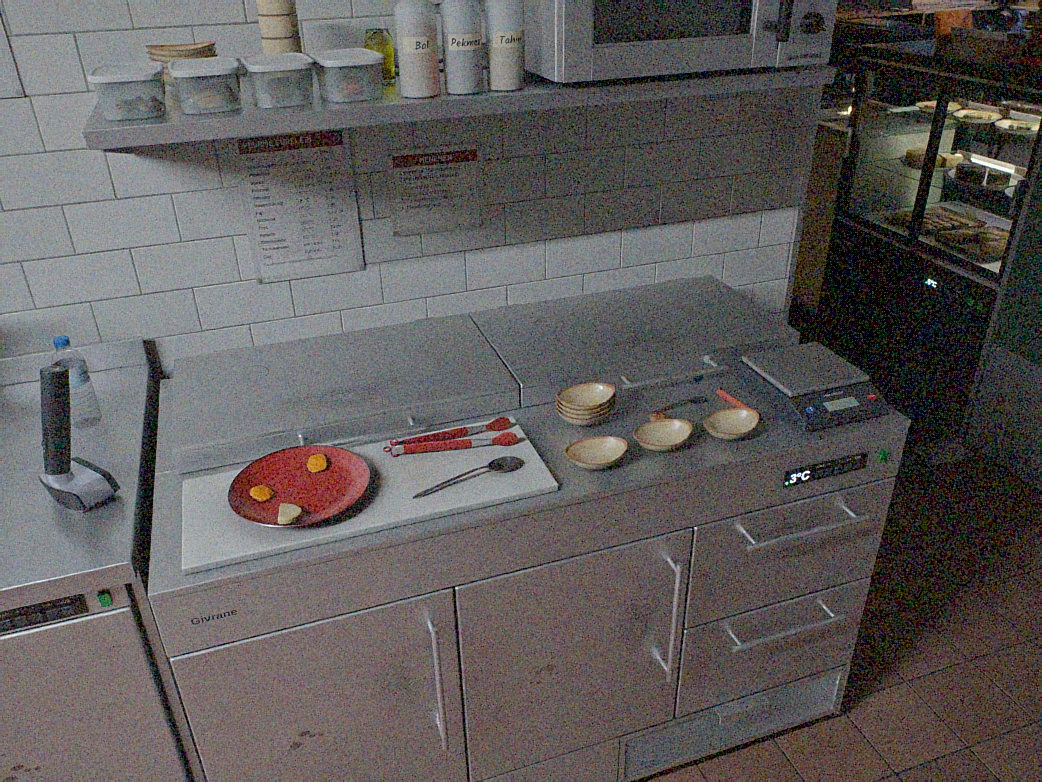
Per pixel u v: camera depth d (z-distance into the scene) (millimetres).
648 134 1981
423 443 1478
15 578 1211
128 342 1768
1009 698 2067
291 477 1424
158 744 1441
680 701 1755
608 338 1795
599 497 1415
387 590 1357
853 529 1682
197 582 1232
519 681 1561
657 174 2037
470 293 2018
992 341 2838
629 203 2049
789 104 2069
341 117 1317
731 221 2170
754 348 1779
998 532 2619
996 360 2835
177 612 1244
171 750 1457
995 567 2480
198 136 1262
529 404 1653
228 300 1832
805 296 3972
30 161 1587
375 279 1923
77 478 1338
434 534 1334
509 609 1466
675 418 1609
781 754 1942
